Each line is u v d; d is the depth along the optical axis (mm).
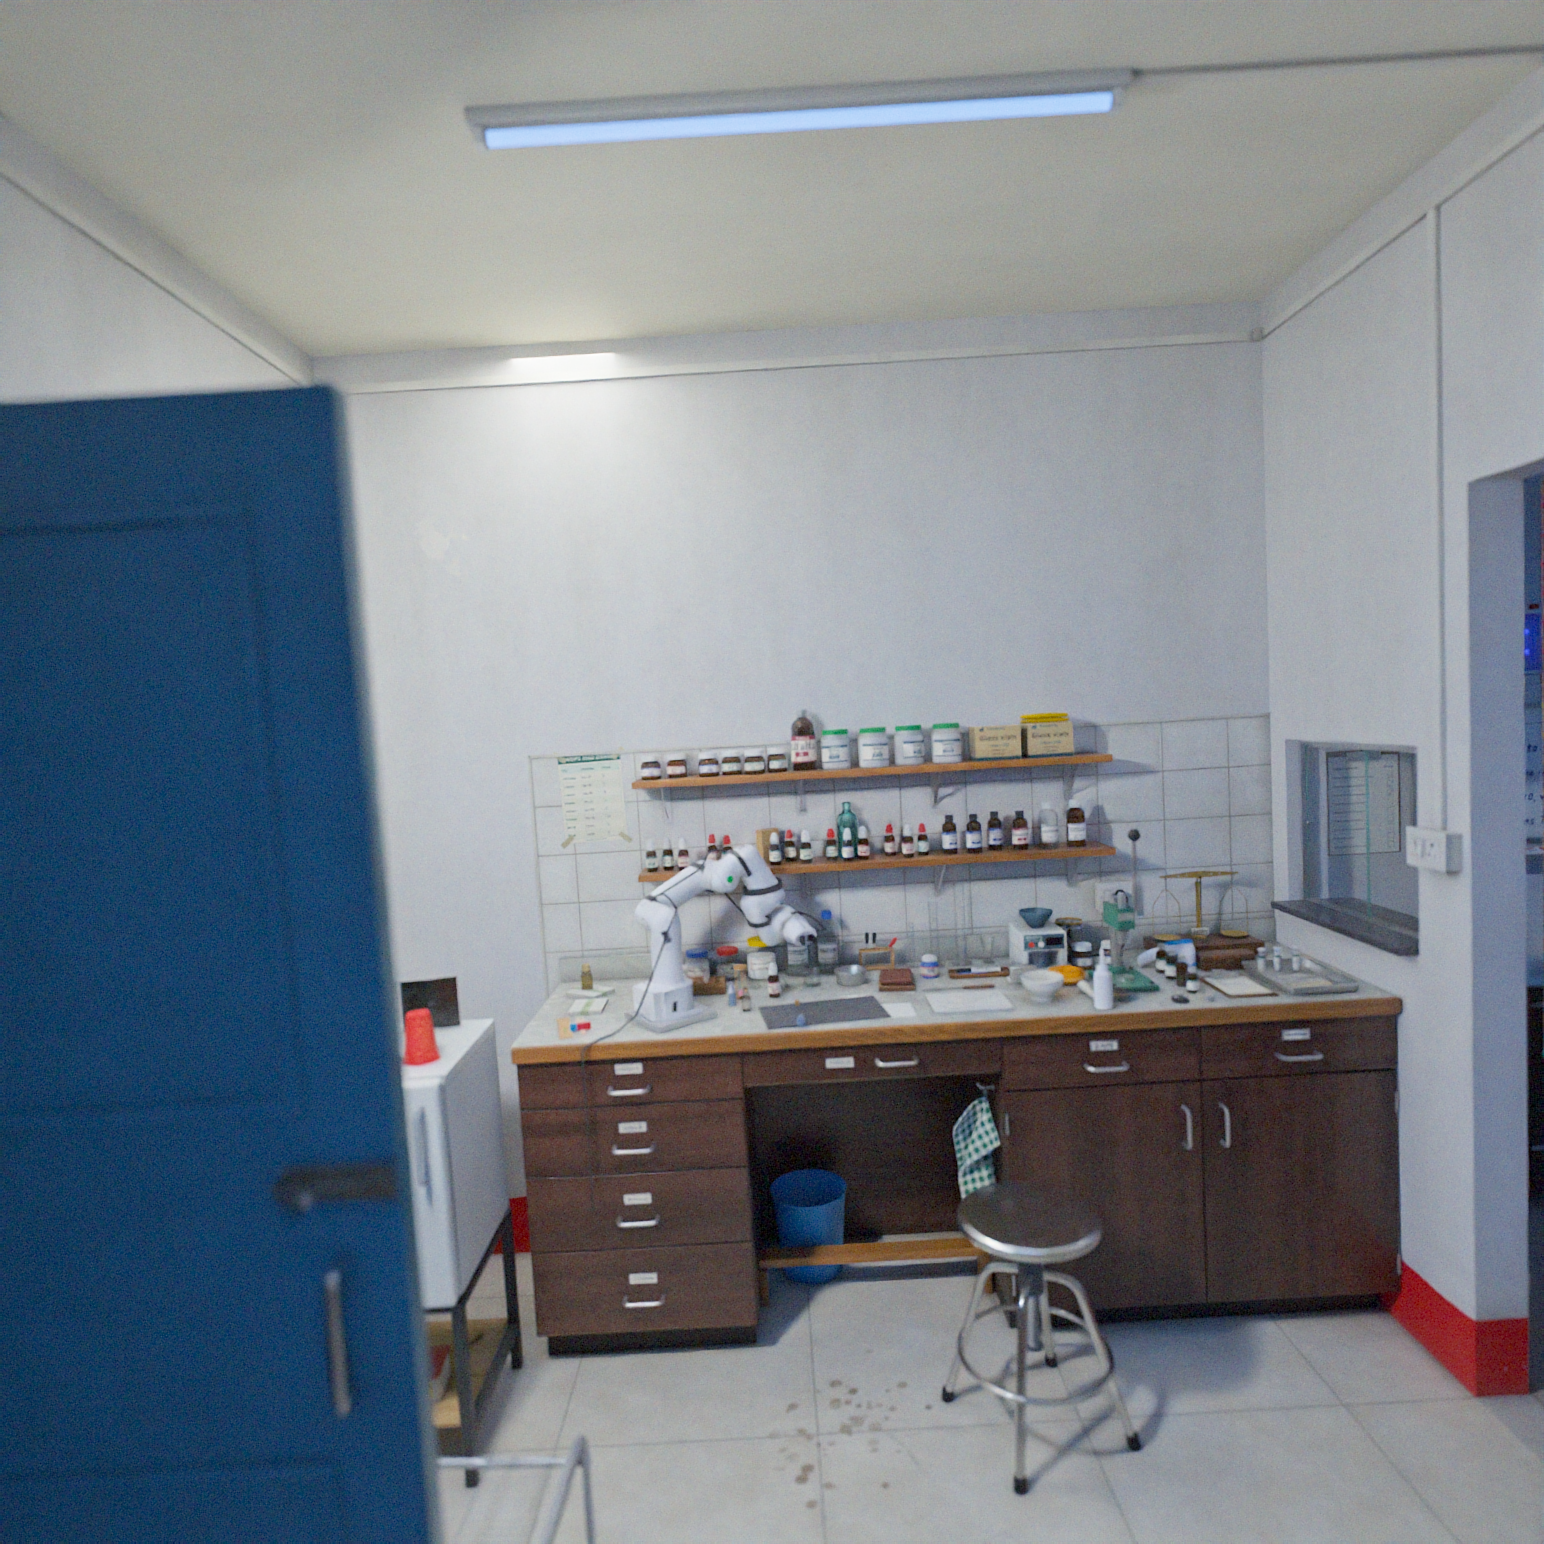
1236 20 1636
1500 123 1914
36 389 1737
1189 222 2337
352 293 2454
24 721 1027
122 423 1006
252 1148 1059
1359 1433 2111
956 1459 2104
